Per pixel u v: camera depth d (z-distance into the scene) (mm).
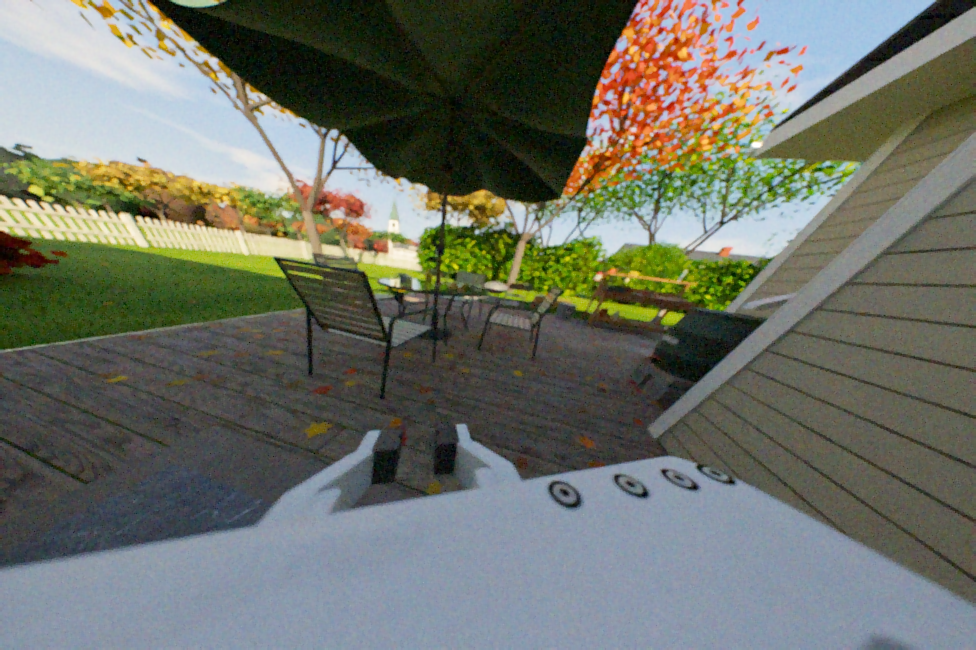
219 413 860
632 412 1278
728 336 1131
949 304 452
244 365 1199
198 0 750
